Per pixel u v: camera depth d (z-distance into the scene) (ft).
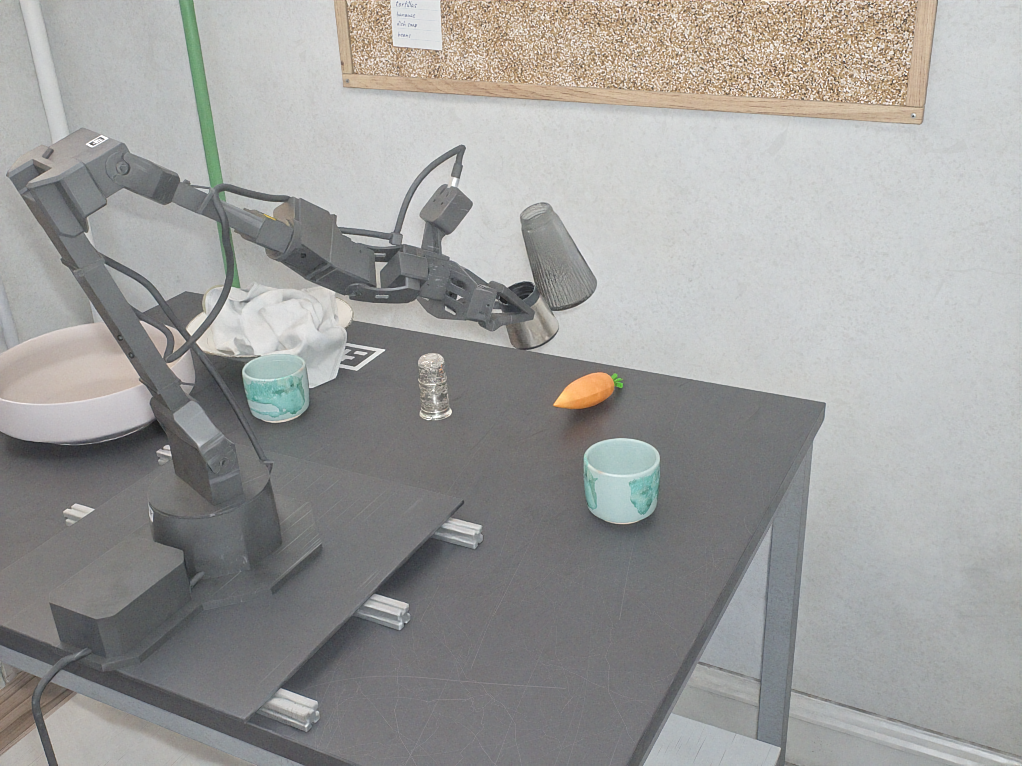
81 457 4.634
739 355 5.448
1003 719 5.603
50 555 3.832
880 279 4.953
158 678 3.230
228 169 6.533
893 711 5.903
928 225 4.755
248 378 4.732
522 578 3.732
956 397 5.015
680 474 4.293
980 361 4.895
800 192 4.960
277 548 3.756
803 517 4.951
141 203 7.005
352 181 6.133
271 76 6.094
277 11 5.894
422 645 3.442
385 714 3.175
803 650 6.015
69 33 6.682
